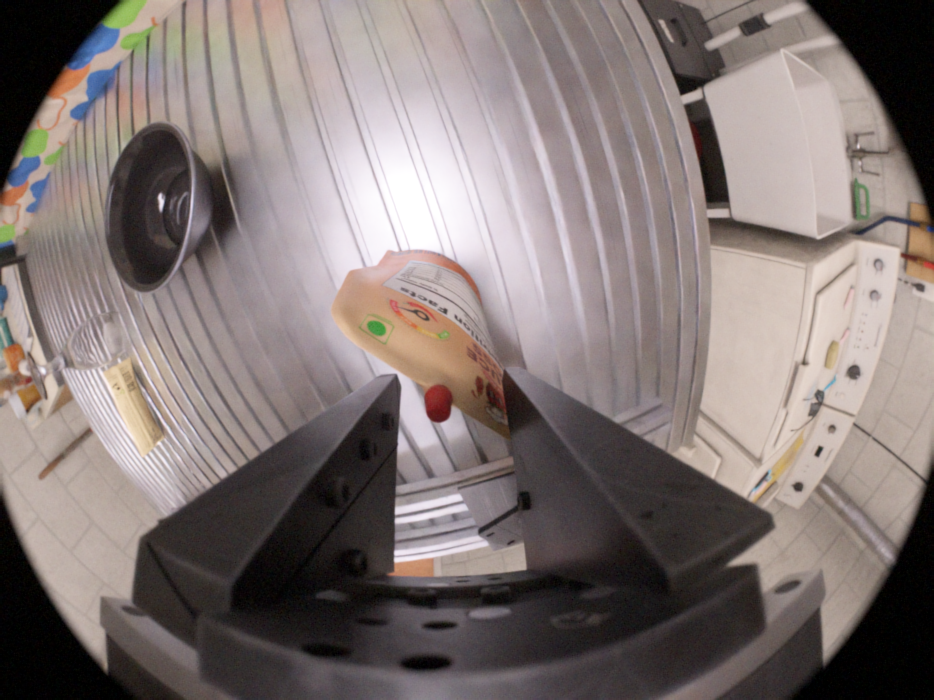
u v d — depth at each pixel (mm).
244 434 316
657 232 264
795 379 416
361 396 80
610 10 152
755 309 538
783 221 428
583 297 286
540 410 63
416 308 118
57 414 350
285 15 131
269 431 316
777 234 543
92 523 348
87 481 412
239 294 253
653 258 284
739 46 379
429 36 170
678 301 306
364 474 61
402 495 351
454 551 383
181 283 231
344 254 249
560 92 202
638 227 261
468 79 194
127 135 134
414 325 104
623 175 238
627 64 190
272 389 293
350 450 54
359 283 117
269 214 226
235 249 230
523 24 175
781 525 665
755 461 596
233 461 338
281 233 243
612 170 242
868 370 316
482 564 1309
